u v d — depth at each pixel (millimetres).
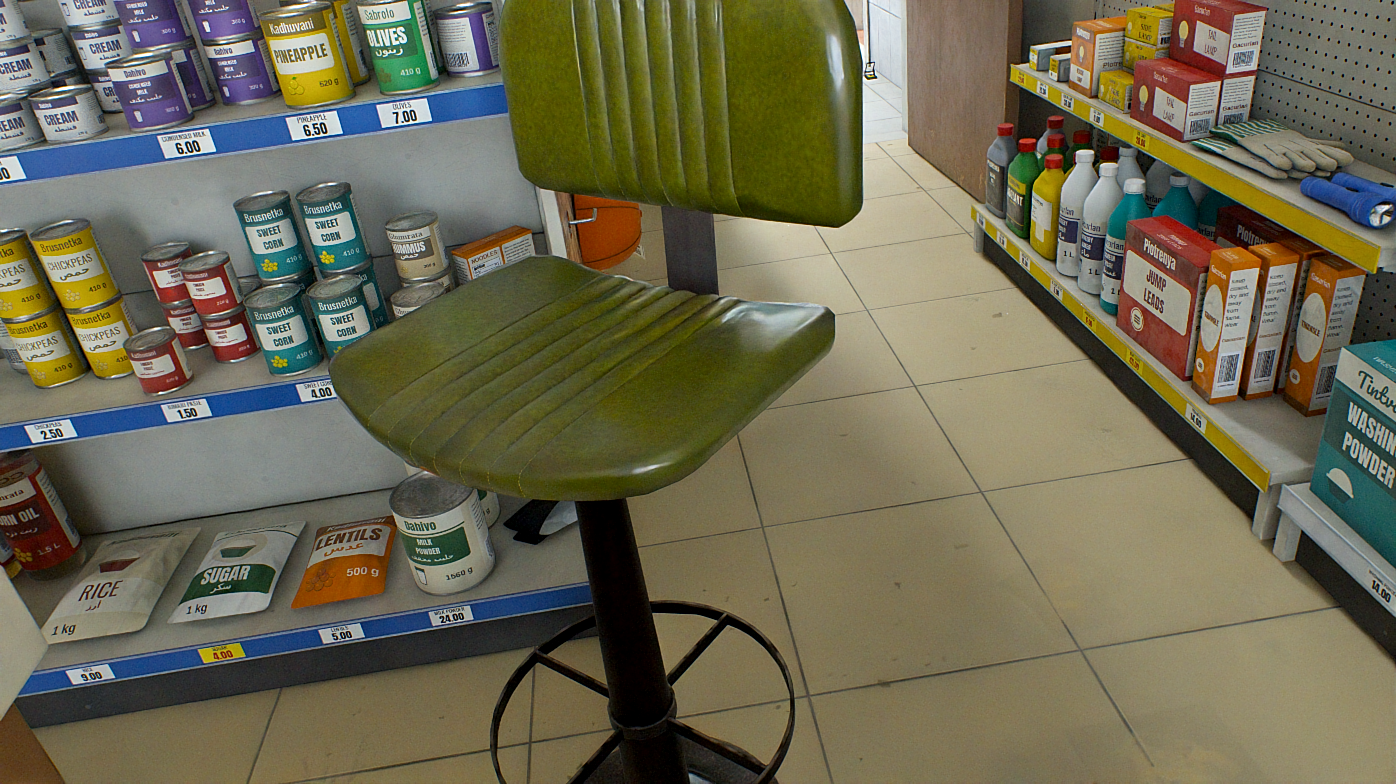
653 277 2808
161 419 1353
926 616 1512
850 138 811
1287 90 1777
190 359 1459
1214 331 1625
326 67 1190
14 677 291
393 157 1467
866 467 1874
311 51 1174
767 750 1327
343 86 1214
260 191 1470
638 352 866
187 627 1473
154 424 1355
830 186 832
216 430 1651
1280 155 1592
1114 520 1657
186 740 1464
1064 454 1837
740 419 747
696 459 715
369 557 1502
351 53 1280
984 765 1268
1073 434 1891
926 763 1280
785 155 843
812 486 1840
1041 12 2845
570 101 967
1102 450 1835
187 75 1256
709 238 982
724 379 784
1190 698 1322
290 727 1463
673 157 919
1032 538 1641
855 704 1378
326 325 1342
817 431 2004
